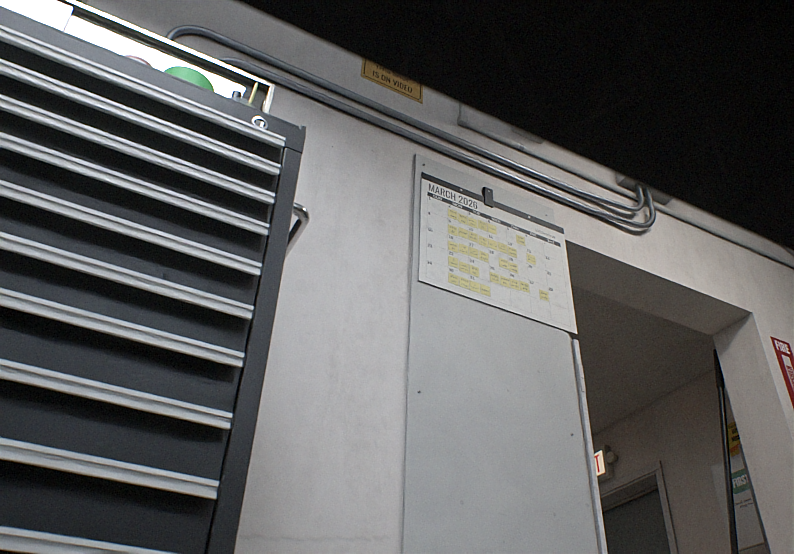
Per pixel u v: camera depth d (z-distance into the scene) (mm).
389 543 1598
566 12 364
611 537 4517
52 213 1060
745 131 423
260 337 1112
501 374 2007
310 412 1676
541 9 364
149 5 2138
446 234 2200
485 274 2187
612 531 4525
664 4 360
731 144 431
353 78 2415
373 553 1569
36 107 1144
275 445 1593
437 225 2202
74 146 1139
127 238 1097
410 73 397
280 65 2247
